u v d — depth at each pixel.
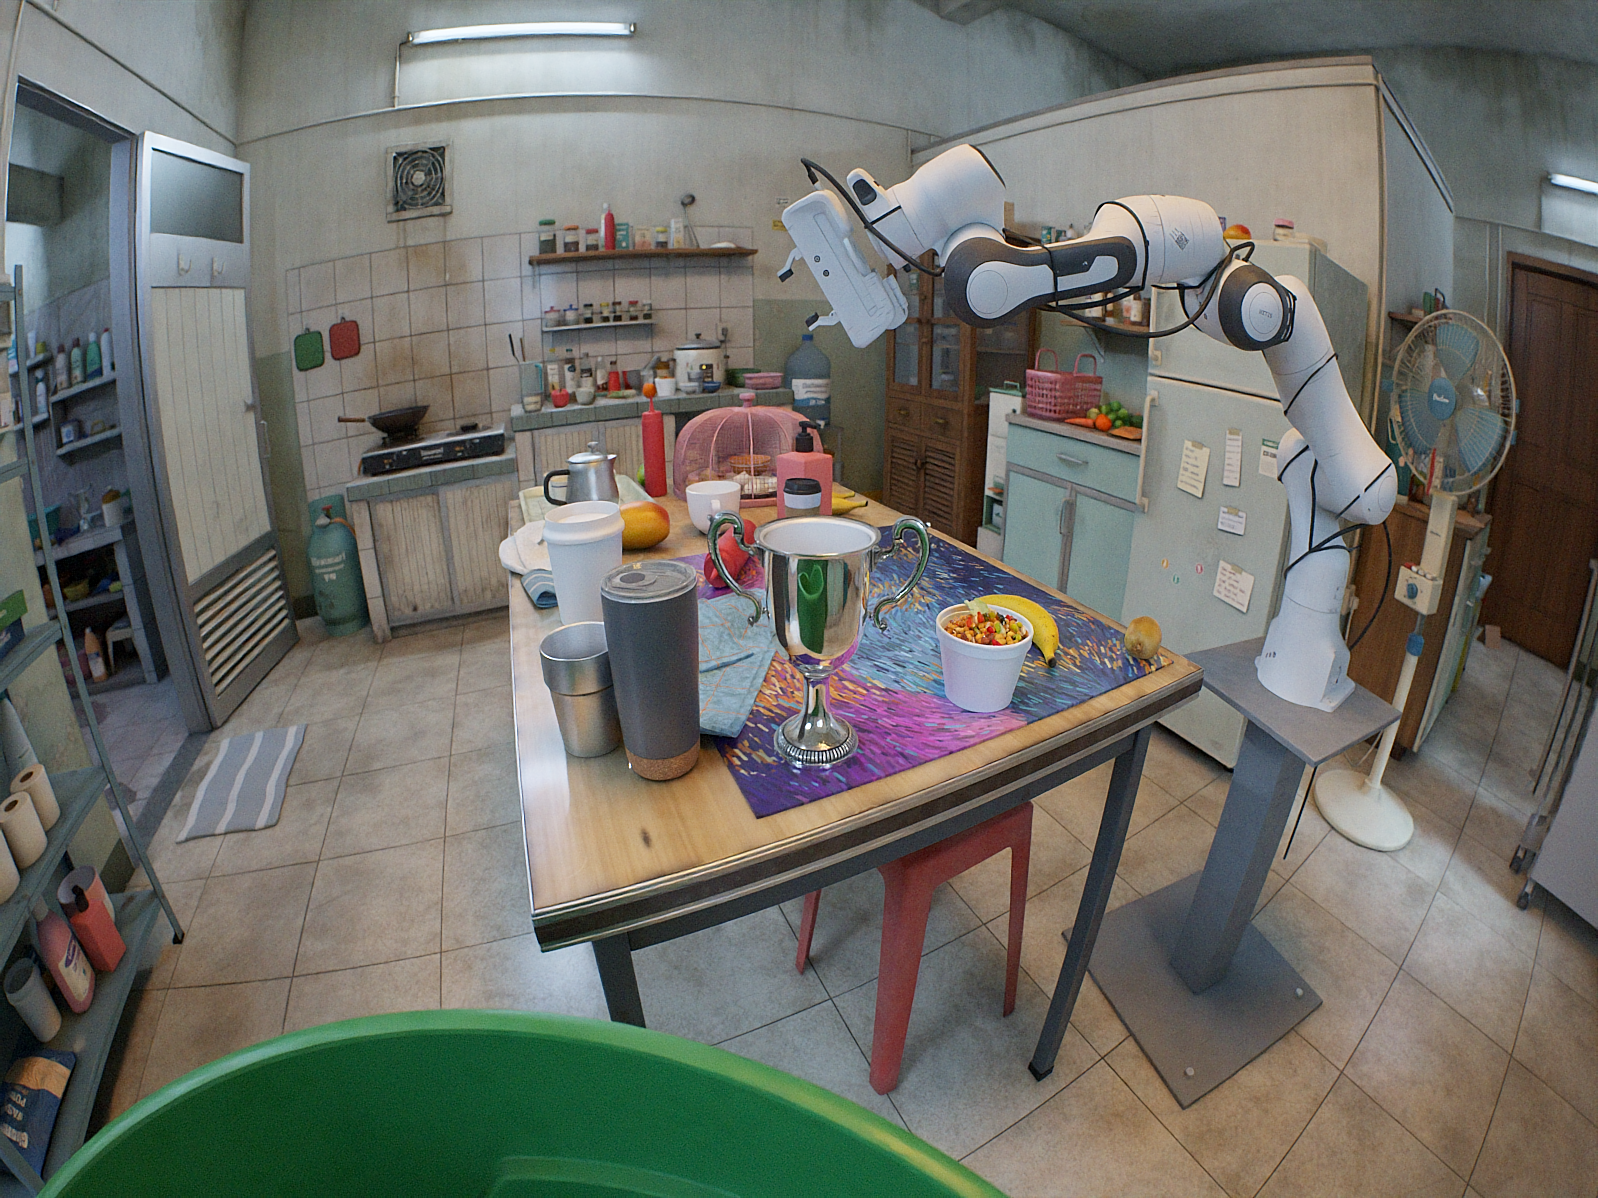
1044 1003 1.157
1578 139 1.247
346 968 1.140
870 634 0.825
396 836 1.551
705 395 2.983
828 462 1.196
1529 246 1.836
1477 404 0.974
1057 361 2.634
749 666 0.741
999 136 2.912
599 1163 0.340
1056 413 2.448
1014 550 2.730
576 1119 0.326
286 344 2.481
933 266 2.952
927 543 0.534
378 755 1.879
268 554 2.382
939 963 1.274
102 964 0.753
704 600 0.825
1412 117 2.328
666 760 0.551
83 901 0.738
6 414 0.719
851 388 3.932
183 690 1.795
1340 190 1.467
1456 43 1.784
